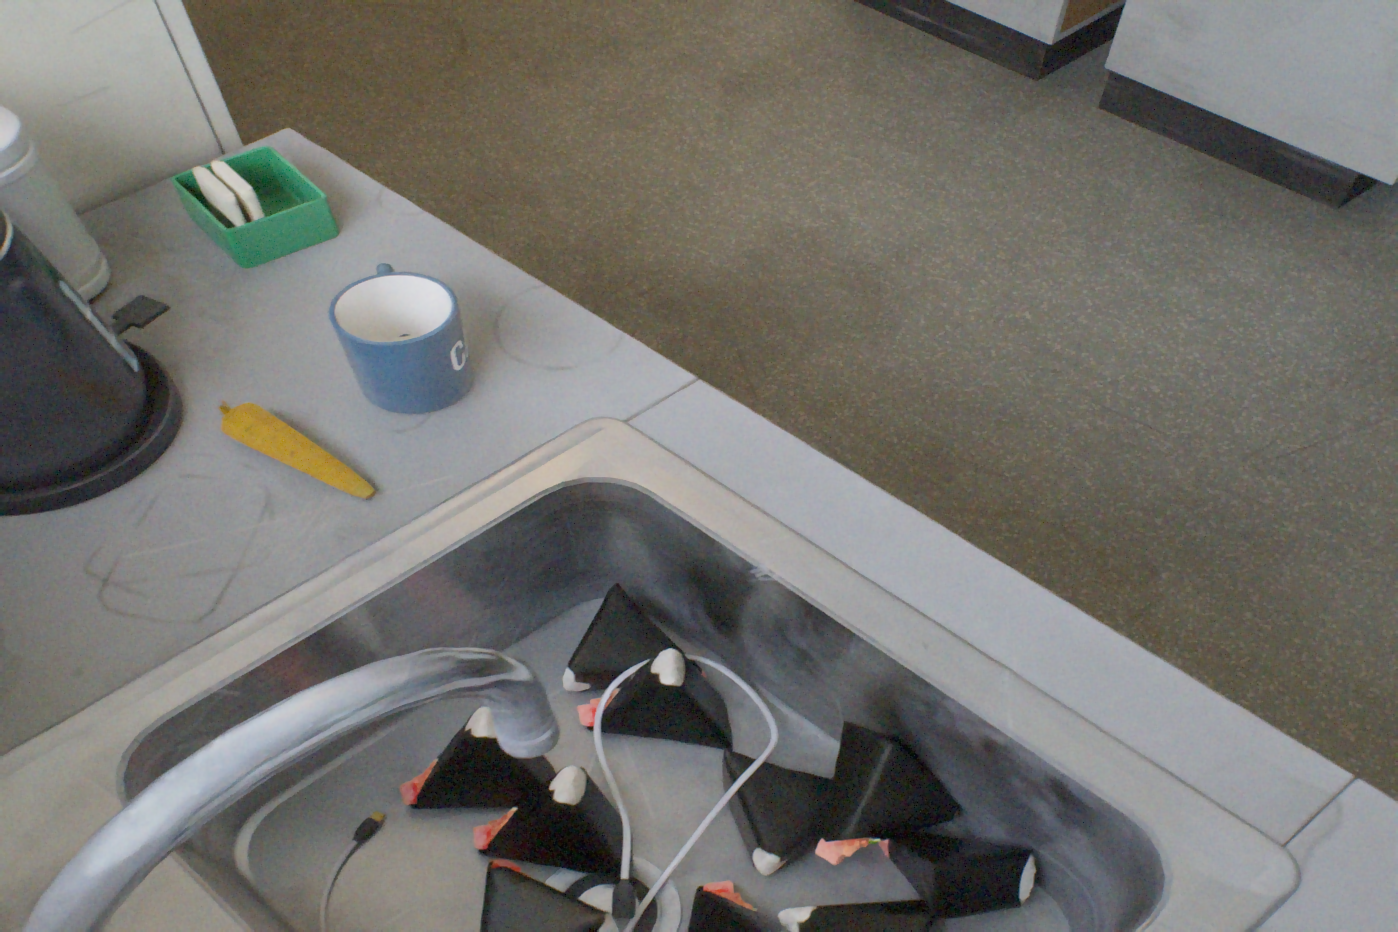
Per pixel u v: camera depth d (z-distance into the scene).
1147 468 2.097
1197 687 0.877
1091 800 0.841
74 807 0.831
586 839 0.940
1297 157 2.441
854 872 0.970
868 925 0.901
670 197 2.504
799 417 2.167
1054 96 2.678
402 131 2.628
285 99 2.690
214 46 2.798
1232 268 2.371
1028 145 2.586
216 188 1.094
